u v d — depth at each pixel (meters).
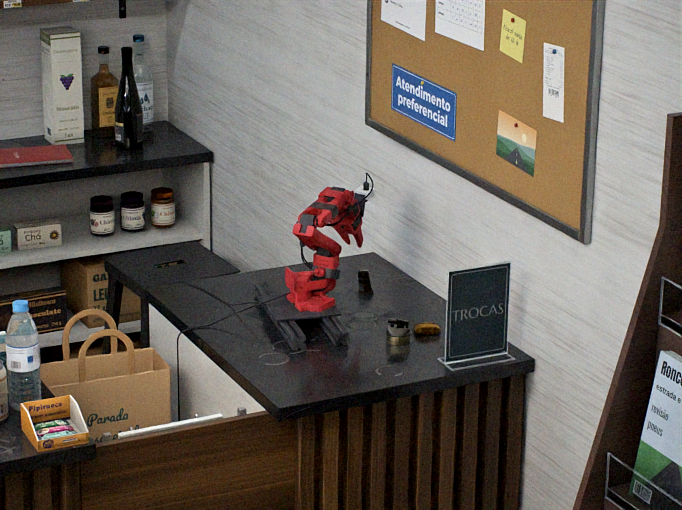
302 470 3.830
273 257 5.186
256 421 3.772
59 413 3.651
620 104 3.570
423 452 3.954
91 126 5.672
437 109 4.193
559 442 3.948
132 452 3.666
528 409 4.045
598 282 3.726
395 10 4.307
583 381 3.828
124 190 5.768
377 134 4.507
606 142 3.631
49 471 3.571
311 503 3.866
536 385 4.000
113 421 4.077
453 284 3.889
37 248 5.432
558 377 3.914
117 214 5.727
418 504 3.991
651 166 3.507
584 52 3.633
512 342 4.066
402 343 4.044
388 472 3.958
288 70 4.919
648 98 3.485
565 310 3.852
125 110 5.419
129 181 5.766
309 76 4.808
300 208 4.975
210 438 3.736
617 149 3.600
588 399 3.821
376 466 3.910
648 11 3.446
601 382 3.768
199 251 5.362
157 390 4.096
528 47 3.814
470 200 4.144
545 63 3.763
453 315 3.913
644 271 3.576
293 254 5.059
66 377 4.140
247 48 5.143
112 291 5.314
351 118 4.623
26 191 5.626
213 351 4.013
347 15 4.562
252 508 3.832
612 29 3.558
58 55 5.417
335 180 4.756
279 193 5.086
